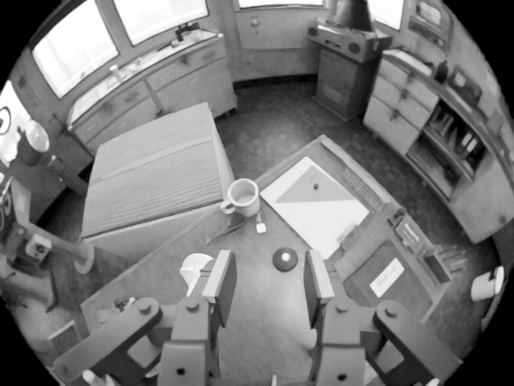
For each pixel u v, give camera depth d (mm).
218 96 1815
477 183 820
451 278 353
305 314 463
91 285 1375
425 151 1467
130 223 745
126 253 998
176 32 1312
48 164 1051
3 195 600
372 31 1077
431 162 1419
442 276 389
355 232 527
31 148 787
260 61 2017
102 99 1119
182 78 1447
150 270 565
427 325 894
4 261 666
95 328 466
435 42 710
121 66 1403
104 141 1371
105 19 909
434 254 404
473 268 951
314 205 599
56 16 428
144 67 1242
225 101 1912
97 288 1360
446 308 898
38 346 830
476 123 643
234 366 410
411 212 1356
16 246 658
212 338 66
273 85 2287
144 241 892
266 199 628
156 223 754
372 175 1564
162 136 948
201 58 1401
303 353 409
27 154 774
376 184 607
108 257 1497
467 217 1012
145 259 584
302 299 483
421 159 1403
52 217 1832
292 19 1483
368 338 51
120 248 913
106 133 1337
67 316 1203
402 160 1594
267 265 540
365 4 899
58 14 429
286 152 1772
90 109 1098
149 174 843
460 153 993
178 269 560
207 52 1386
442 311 900
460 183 1160
